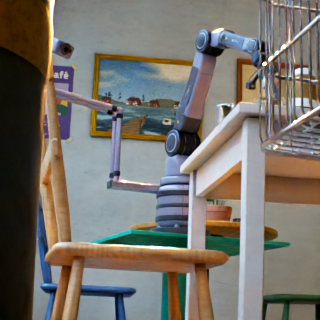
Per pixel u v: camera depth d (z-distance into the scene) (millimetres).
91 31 4671
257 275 1669
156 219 2765
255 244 1682
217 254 1826
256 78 2519
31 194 451
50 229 2092
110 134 4550
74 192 4471
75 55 4628
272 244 2596
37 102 460
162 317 2698
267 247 2673
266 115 1056
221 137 1926
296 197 2347
